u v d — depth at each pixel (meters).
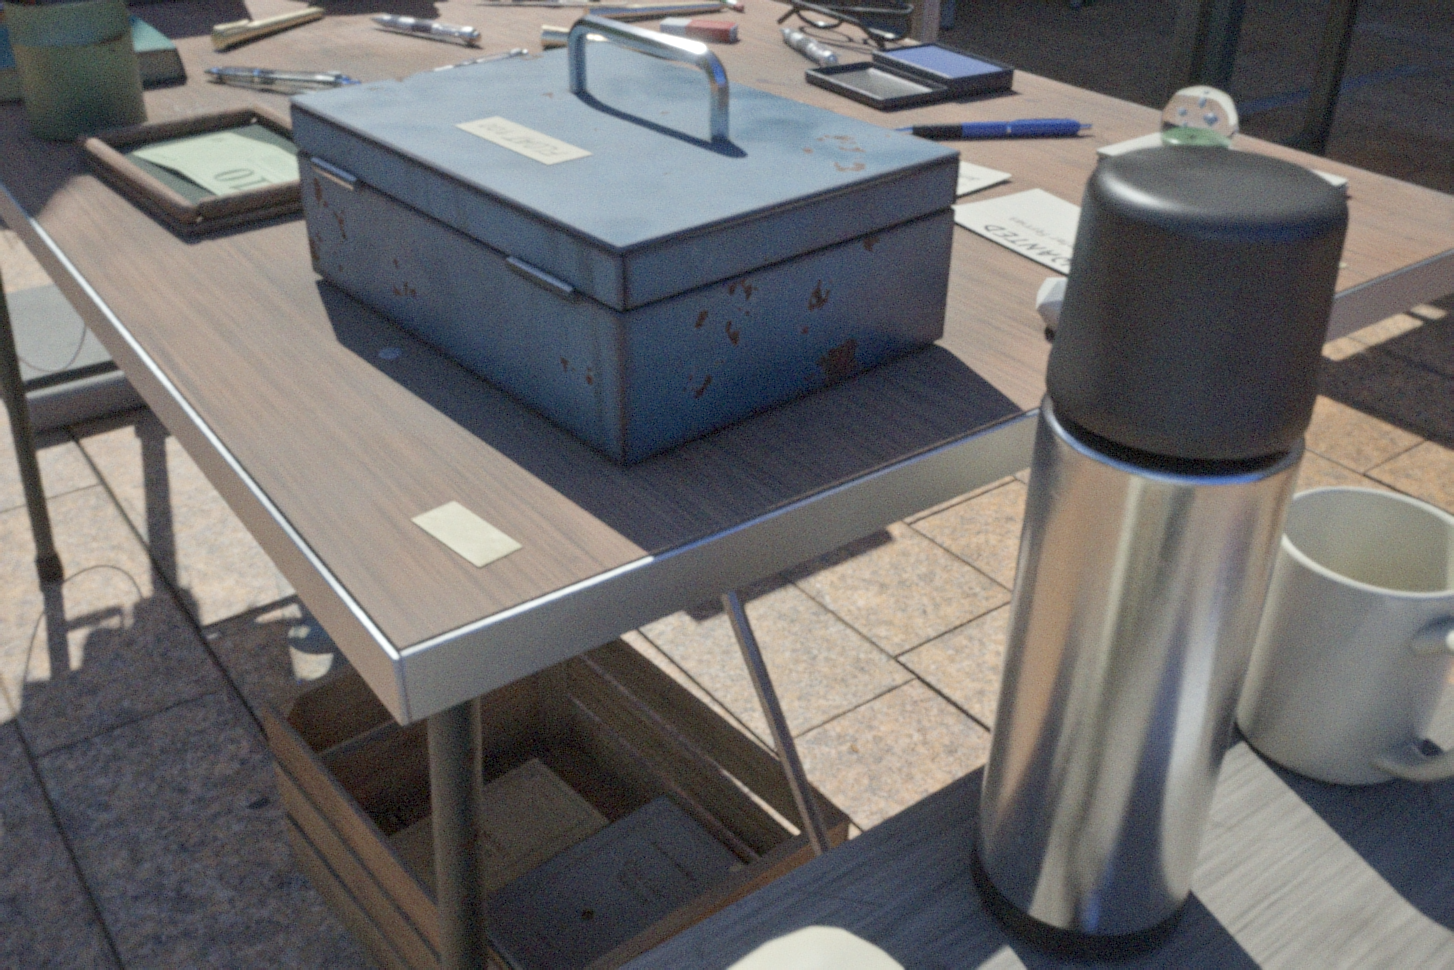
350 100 0.616
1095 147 0.877
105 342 0.648
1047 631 0.412
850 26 1.173
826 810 1.116
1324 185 0.355
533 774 1.389
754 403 0.539
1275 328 0.346
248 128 0.861
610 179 0.524
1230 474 0.367
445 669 0.424
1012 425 0.549
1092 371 0.370
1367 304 0.691
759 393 0.539
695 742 1.253
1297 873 0.501
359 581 0.444
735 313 0.512
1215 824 0.522
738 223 0.495
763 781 1.183
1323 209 0.342
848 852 0.507
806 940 0.281
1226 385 0.352
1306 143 2.861
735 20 1.186
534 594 0.440
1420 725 0.528
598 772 1.424
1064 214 0.759
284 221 0.734
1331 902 0.489
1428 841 0.516
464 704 0.635
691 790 1.289
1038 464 0.402
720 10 1.221
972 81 0.973
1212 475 0.366
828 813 1.113
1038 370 0.589
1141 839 0.432
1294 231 0.336
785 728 0.936
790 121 0.597
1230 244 0.335
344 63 1.035
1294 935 0.476
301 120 0.616
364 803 1.333
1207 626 0.391
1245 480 0.367
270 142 0.836
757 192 0.514
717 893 1.036
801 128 0.588
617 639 1.308
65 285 0.695
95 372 1.650
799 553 0.503
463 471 0.507
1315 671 0.519
